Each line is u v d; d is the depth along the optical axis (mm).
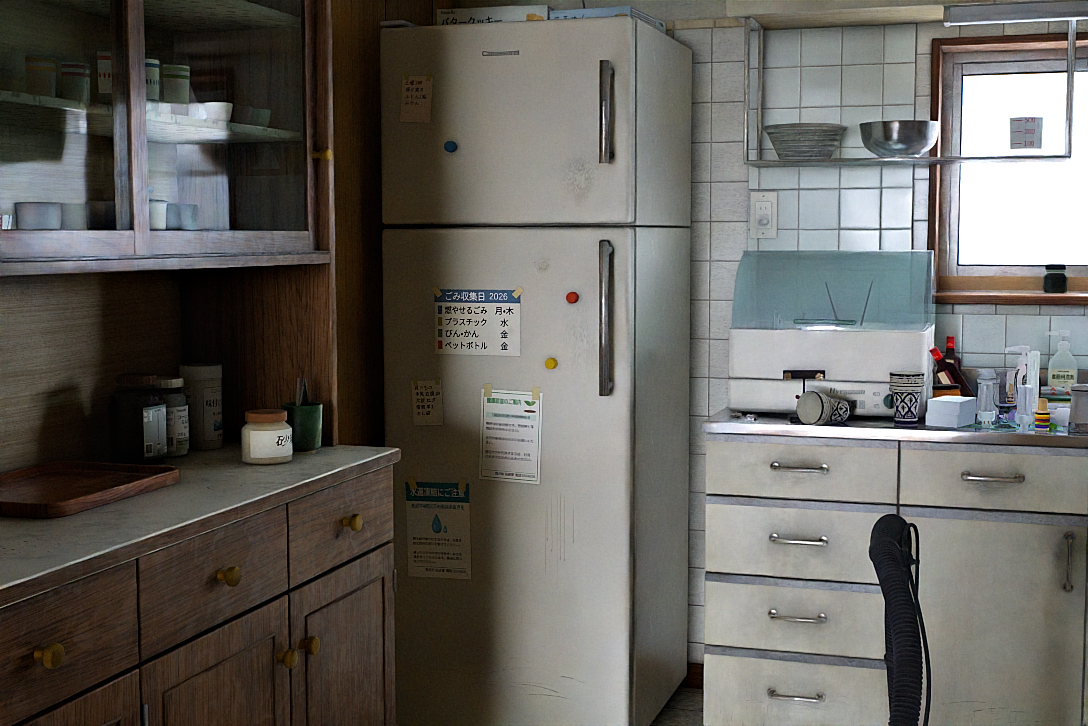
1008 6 3366
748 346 3532
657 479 3679
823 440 3356
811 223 3883
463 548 3545
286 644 2332
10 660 1683
